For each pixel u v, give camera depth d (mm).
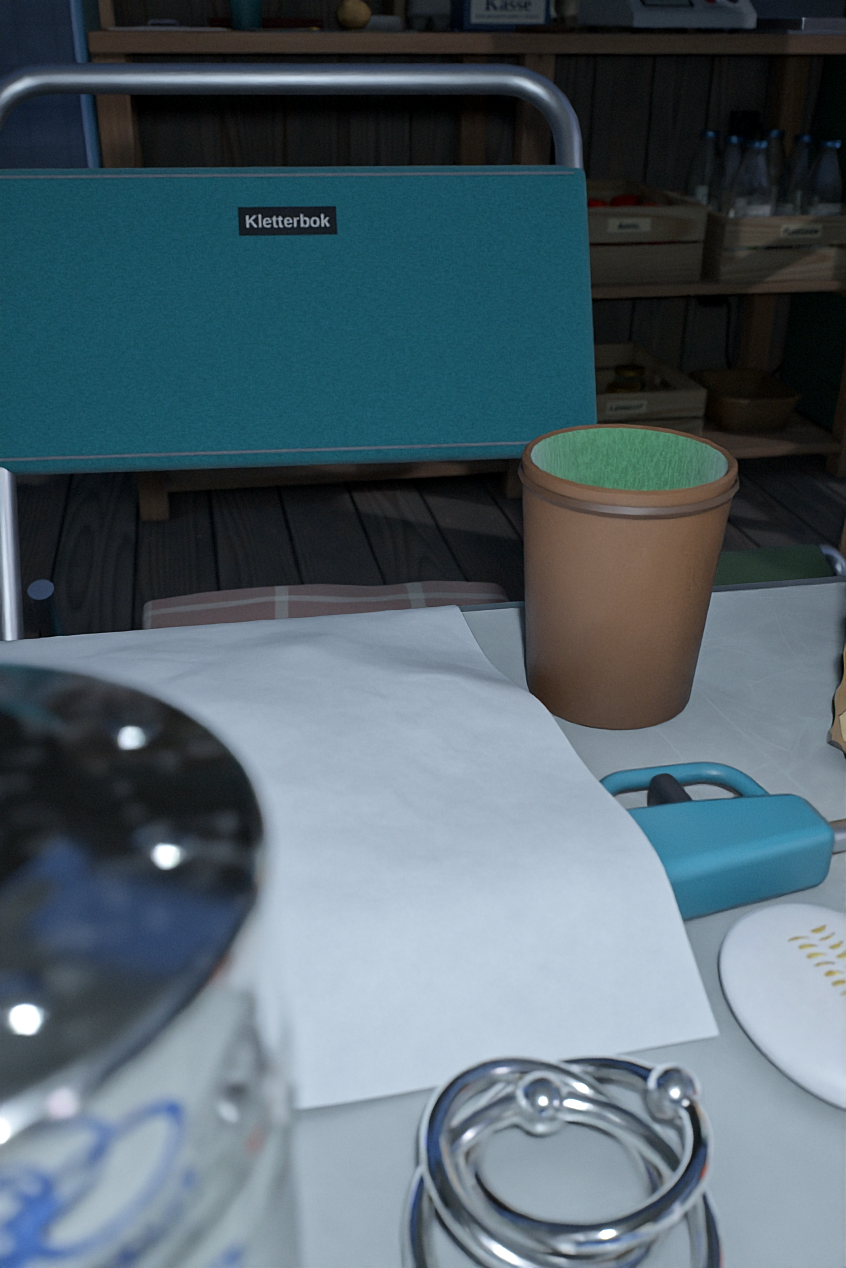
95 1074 89
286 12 2610
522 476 399
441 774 358
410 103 2756
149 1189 97
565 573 393
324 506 2533
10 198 888
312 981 287
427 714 390
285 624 477
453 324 924
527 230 930
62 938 99
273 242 909
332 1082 272
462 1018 285
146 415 899
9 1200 86
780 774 393
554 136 943
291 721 376
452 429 924
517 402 930
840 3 2594
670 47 2209
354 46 2109
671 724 421
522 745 375
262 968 111
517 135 2278
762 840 326
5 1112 85
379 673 416
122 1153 93
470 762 365
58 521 2449
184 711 137
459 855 316
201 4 2573
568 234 934
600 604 392
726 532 2417
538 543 399
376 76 919
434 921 297
